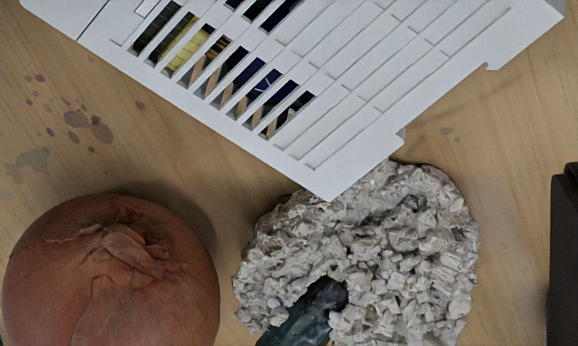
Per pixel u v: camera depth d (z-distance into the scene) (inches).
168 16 11.27
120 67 11.56
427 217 13.73
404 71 11.23
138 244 13.30
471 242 14.16
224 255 15.80
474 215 14.67
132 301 13.21
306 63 11.27
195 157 14.46
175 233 13.98
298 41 11.08
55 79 13.75
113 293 13.18
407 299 13.70
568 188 5.31
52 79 13.76
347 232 13.74
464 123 13.55
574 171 5.38
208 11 10.93
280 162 12.30
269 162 12.32
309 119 11.87
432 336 14.11
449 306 14.08
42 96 13.99
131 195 15.12
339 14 10.85
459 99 13.29
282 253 13.92
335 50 11.17
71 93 13.89
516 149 13.76
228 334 17.16
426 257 13.86
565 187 5.32
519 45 10.82
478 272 15.48
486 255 15.21
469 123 13.54
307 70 11.36
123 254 13.24
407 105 11.52
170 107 13.88
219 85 11.60
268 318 13.75
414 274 13.72
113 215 13.70
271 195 14.81
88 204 14.01
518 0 10.44
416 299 13.77
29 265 13.41
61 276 13.22
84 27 11.23
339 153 12.11
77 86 13.80
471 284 14.16
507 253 15.13
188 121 14.02
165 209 14.46
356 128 11.89
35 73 13.72
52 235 13.60
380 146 11.97
